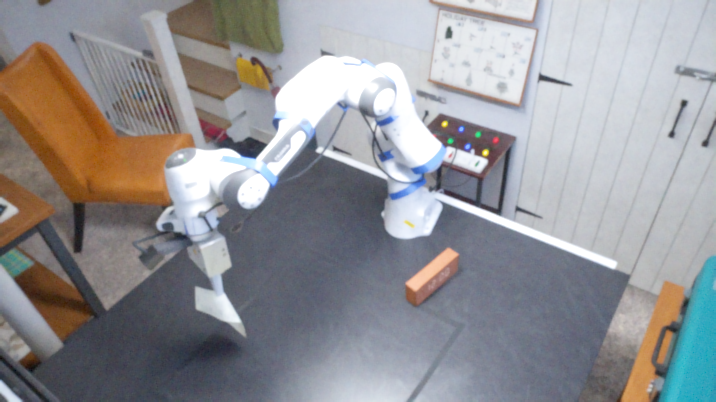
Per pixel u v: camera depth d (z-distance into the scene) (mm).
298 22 2812
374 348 1484
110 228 3088
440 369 1425
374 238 1794
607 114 2128
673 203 2188
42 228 1965
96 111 2804
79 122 2736
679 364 1213
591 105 2144
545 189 2522
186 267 1748
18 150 3733
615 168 2246
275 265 1732
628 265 2502
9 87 2358
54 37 3271
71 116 2680
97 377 1469
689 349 1234
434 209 1866
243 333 1471
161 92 3597
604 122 2154
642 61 1933
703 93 1878
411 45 2479
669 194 2175
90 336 1571
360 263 1716
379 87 1257
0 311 1775
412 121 1481
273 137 3549
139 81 3862
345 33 2671
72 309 2366
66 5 3264
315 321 1562
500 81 2235
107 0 3463
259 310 1603
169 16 3803
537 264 1669
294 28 2855
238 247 1801
